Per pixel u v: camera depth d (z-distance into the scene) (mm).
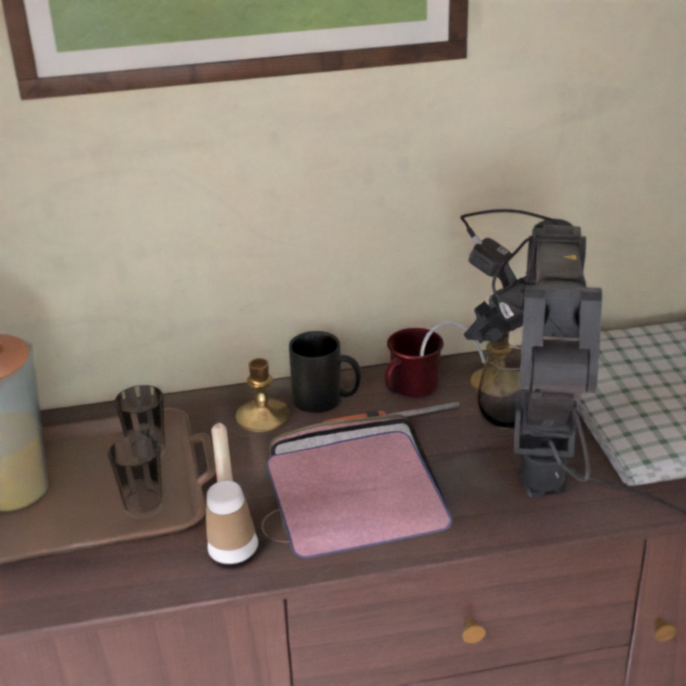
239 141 1561
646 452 1547
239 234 1636
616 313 1850
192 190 1585
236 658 1443
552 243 1381
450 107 1598
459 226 1703
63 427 1643
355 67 1517
